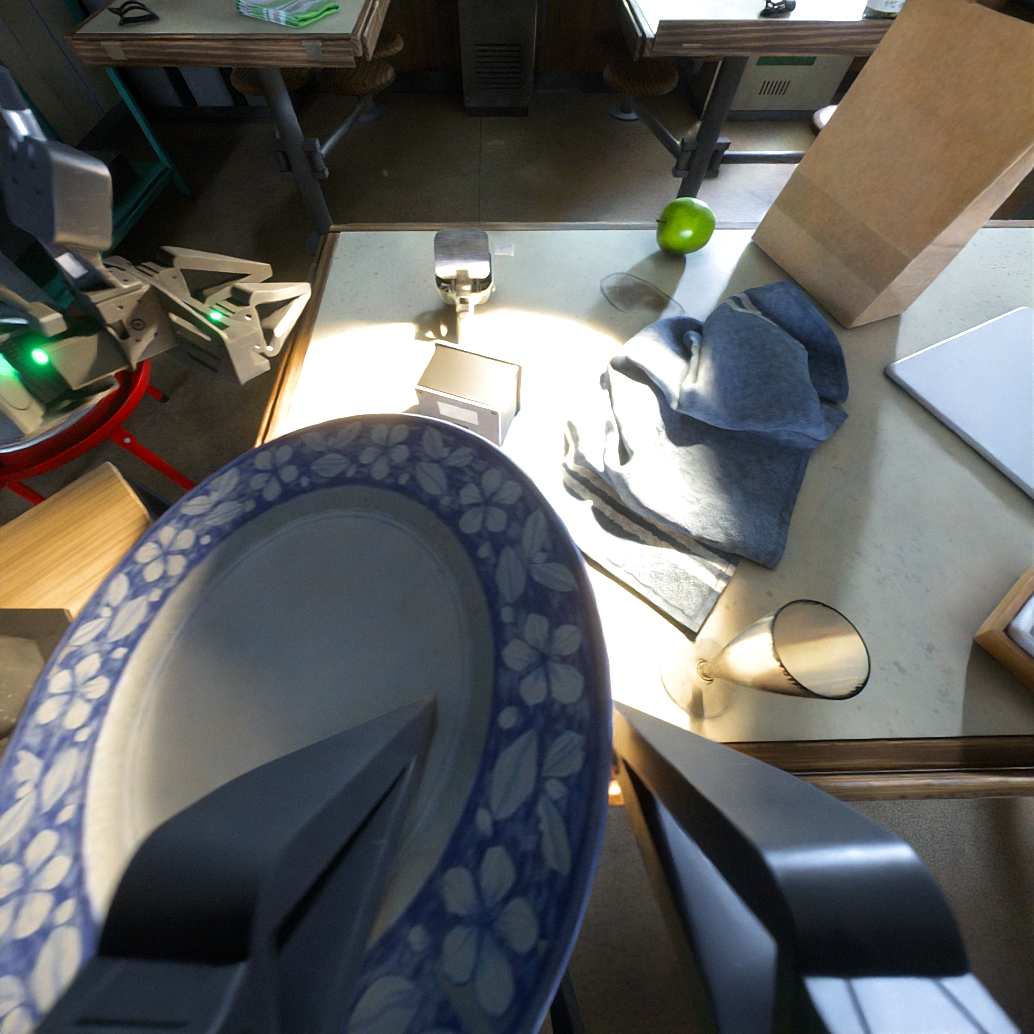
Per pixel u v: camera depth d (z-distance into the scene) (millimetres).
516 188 2134
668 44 1136
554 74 2603
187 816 62
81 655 169
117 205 1778
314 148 1567
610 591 418
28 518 639
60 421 271
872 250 546
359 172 2198
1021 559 437
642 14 1217
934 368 552
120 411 1000
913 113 492
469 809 110
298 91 2497
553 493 461
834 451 499
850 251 570
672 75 1732
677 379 494
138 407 1453
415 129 2426
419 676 138
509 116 2504
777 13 1209
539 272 654
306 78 1739
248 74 1711
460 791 115
